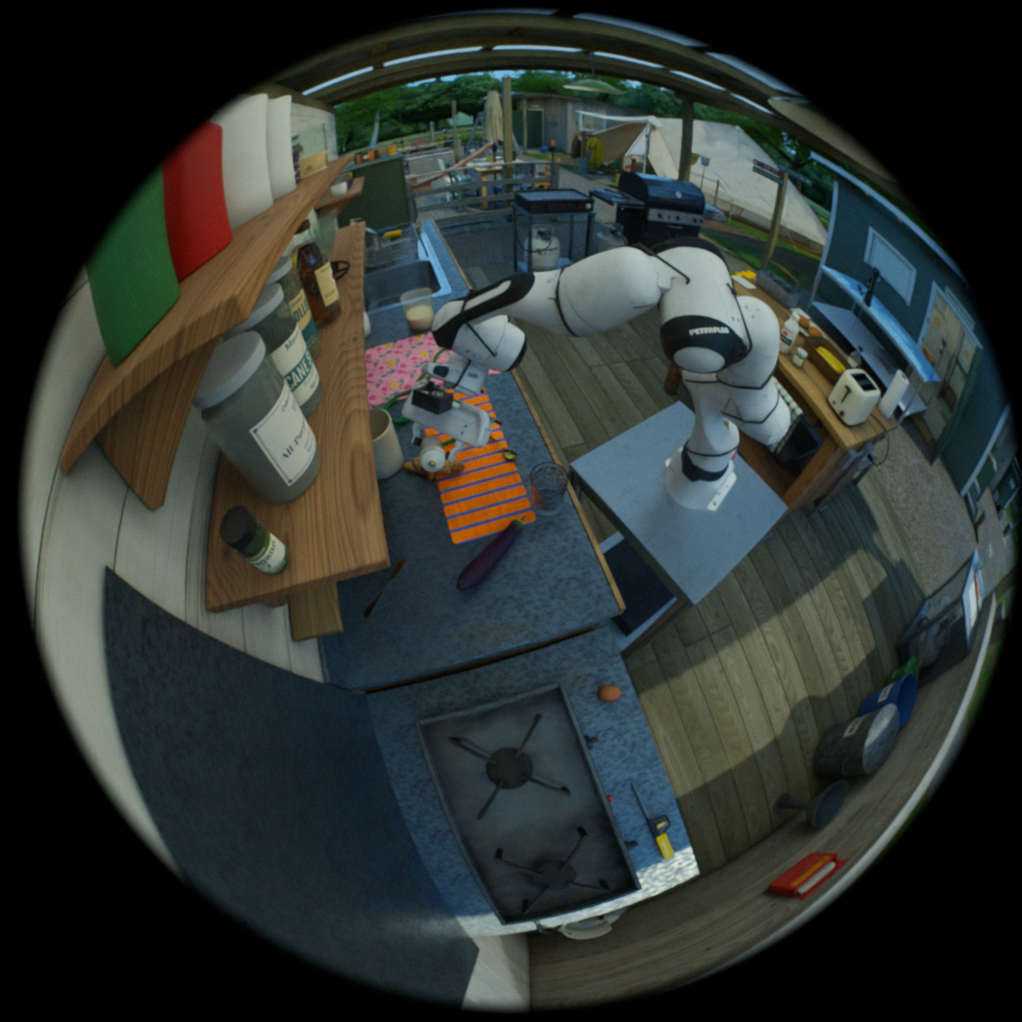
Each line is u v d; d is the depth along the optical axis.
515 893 0.561
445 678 0.890
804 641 1.610
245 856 0.171
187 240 0.168
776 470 1.881
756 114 1.038
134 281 0.099
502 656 0.926
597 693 0.846
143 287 0.114
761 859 0.853
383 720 0.830
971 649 0.560
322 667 0.706
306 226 0.472
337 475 0.473
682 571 0.886
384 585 0.883
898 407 2.657
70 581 0.114
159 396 0.211
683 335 0.422
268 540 0.359
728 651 1.629
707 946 0.294
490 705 0.776
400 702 0.856
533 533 0.948
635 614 1.495
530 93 6.097
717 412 0.738
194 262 0.197
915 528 1.903
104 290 0.068
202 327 0.144
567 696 0.784
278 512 0.447
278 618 0.592
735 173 4.728
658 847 0.635
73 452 0.116
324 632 0.622
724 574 0.877
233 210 0.257
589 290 0.460
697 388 0.733
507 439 1.091
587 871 0.593
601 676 0.888
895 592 1.669
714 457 0.816
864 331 3.032
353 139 24.967
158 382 0.201
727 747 1.391
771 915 0.281
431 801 0.729
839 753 1.047
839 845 0.448
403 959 0.190
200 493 0.433
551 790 0.716
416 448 1.081
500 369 0.734
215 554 0.415
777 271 3.989
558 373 2.543
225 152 0.143
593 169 6.931
